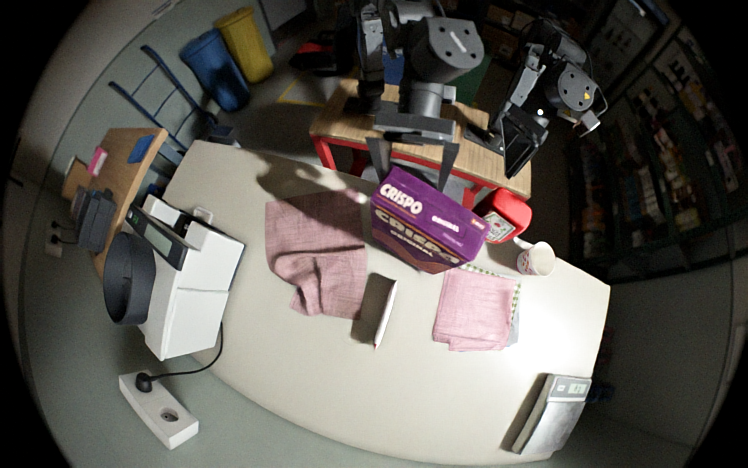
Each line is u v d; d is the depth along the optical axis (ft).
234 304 1.479
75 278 0.630
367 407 1.324
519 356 1.383
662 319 1.449
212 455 0.579
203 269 1.122
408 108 0.751
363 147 2.119
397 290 1.511
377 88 1.693
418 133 0.764
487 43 2.909
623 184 2.466
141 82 1.813
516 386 1.326
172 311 0.892
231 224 1.620
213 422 0.840
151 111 2.764
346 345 1.429
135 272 0.745
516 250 1.567
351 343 1.432
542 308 1.462
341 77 5.204
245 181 1.706
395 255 1.563
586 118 0.595
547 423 1.060
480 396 1.324
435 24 0.417
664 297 1.542
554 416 1.070
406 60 0.692
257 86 5.277
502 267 1.540
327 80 5.184
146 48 1.366
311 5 5.437
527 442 1.038
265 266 1.545
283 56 5.670
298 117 4.851
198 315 1.137
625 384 1.760
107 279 0.738
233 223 1.622
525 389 1.313
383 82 1.635
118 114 1.811
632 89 2.126
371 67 1.459
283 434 1.100
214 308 1.309
